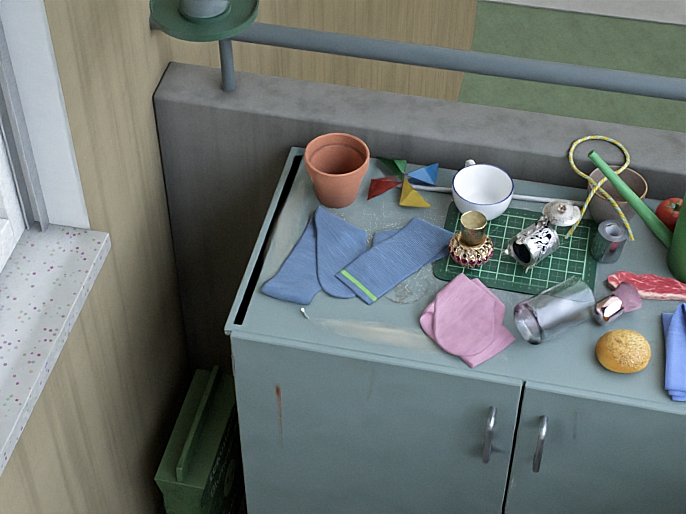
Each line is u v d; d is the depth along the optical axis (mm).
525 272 1943
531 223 2031
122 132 2045
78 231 1968
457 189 2041
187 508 2371
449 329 1871
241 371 1938
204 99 2151
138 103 2099
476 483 2013
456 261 1945
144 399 2401
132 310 2242
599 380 1822
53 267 1917
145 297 2305
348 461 2047
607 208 1975
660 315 1904
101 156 1969
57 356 1835
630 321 1896
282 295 1918
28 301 1872
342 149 2061
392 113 2125
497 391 1839
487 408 1872
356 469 2058
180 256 2435
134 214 2169
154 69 2152
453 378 1840
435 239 1997
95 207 1978
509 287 1938
